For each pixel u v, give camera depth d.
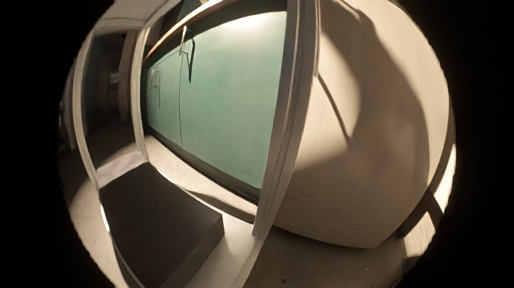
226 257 0.188
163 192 0.221
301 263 0.261
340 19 0.120
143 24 0.173
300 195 0.297
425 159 0.080
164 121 0.687
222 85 0.372
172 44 0.456
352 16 0.099
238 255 0.198
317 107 0.220
